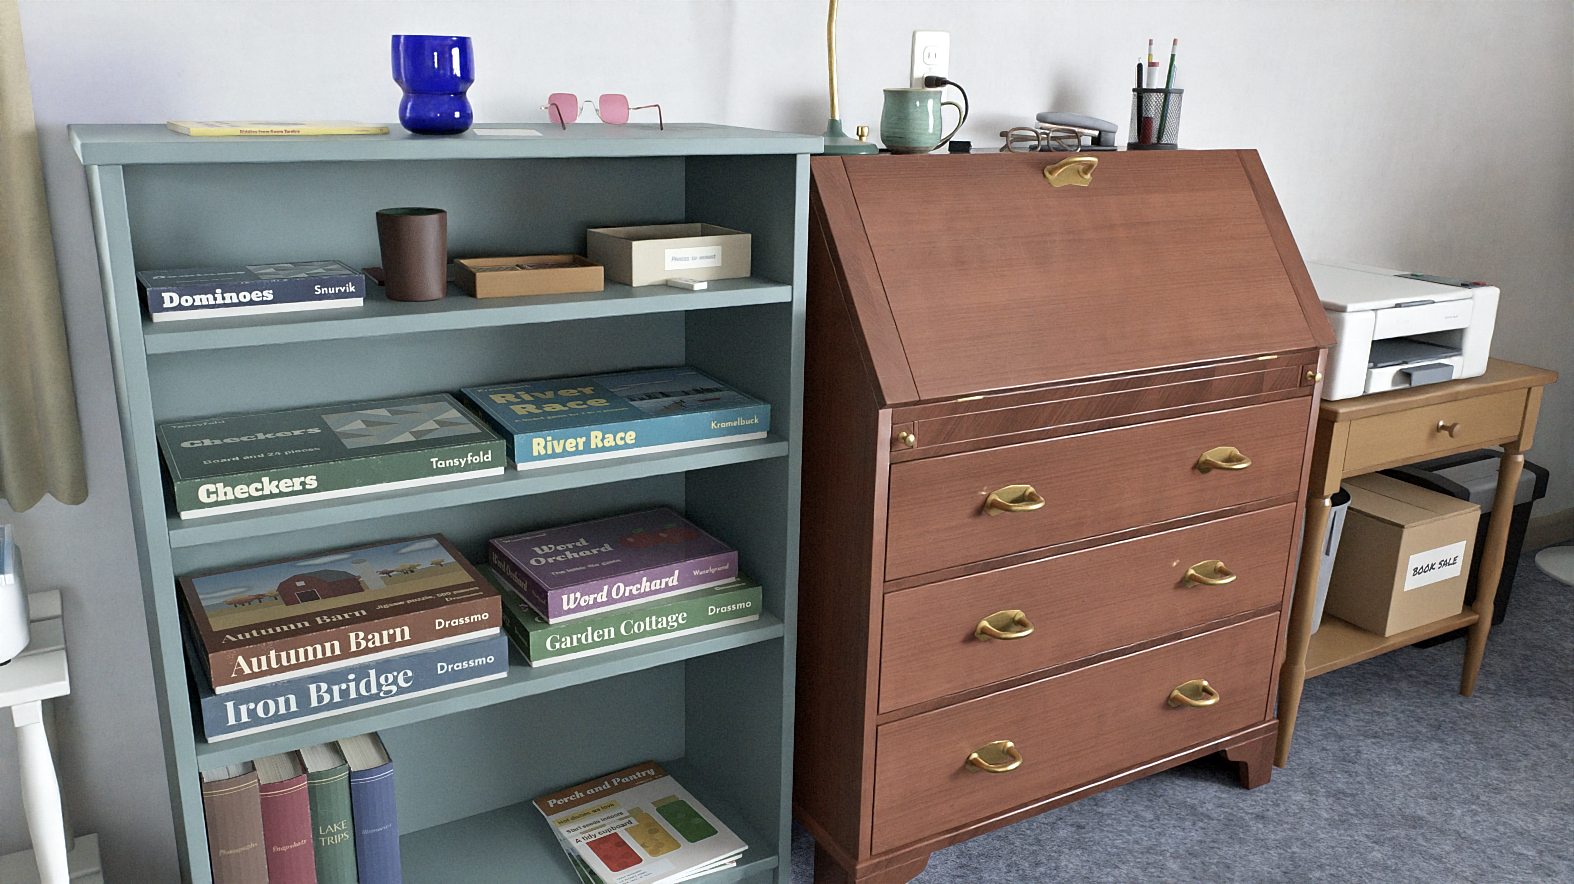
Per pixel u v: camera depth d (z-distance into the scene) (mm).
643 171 1741
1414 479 2622
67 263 1437
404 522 1698
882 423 1543
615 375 1738
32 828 1300
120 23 1403
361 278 1356
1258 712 2106
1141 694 1936
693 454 1550
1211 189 1928
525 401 1596
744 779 1858
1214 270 1865
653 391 1660
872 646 1630
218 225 1487
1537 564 3150
